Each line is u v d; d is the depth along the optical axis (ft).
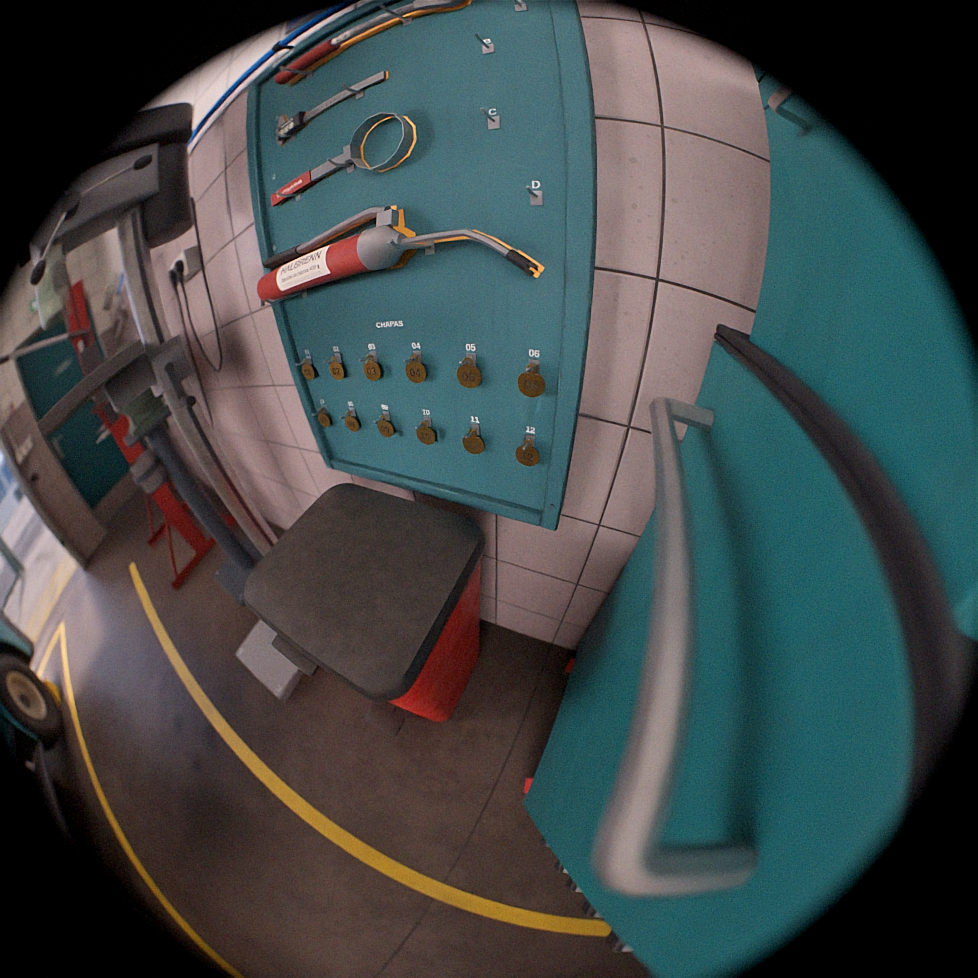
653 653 0.319
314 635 1.230
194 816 1.259
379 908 1.081
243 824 1.442
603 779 0.665
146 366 1.041
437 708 1.924
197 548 3.905
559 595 2.386
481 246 0.900
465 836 1.732
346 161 0.635
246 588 1.418
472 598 1.863
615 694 0.970
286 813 1.688
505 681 2.821
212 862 0.895
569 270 0.828
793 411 0.322
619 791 0.215
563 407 1.230
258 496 4.017
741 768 0.219
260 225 0.946
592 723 1.086
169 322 2.011
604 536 1.759
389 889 1.267
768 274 0.417
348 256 0.905
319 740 2.329
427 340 1.296
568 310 0.937
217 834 1.219
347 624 1.262
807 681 0.184
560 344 1.084
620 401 1.187
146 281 0.736
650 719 0.254
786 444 0.346
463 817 1.871
